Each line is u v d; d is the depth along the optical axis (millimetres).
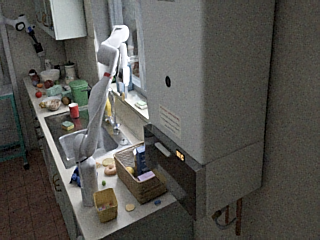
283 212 1058
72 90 2772
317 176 906
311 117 885
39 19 3600
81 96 2807
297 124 934
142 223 1484
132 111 2204
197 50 826
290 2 874
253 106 979
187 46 867
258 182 1106
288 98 945
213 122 901
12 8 3643
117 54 1547
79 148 1454
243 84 927
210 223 1521
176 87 970
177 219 1613
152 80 1124
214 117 898
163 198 1590
